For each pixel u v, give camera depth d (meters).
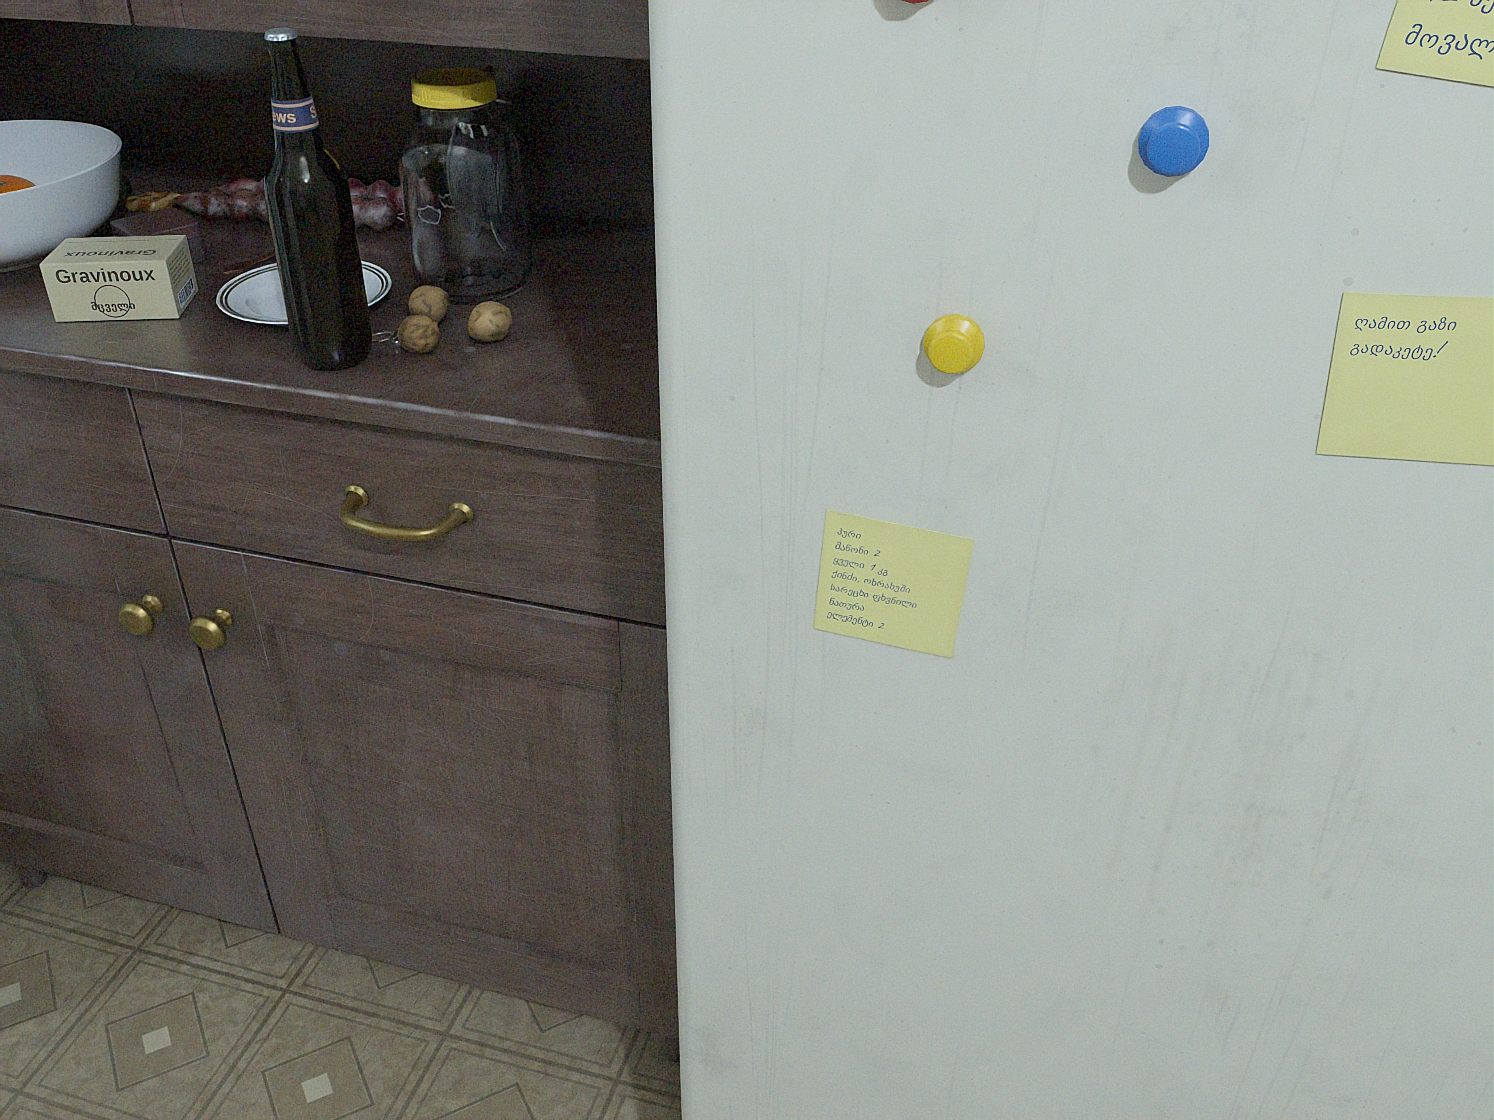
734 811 0.808
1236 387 0.578
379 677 1.134
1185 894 0.742
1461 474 0.570
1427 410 0.558
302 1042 1.421
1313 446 0.582
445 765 1.168
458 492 0.995
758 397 0.649
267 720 1.204
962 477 0.641
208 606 1.143
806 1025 0.901
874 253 0.592
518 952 1.287
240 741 1.231
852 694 0.733
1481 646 0.611
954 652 0.698
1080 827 0.738
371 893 1.309
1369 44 0.492
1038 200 0.559
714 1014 0.923
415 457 0.989
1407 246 0.527
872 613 0.698
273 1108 1.354
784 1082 0.943
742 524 0.692
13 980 1.483
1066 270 0.572
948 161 0.561
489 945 1.294
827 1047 0.907
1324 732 0.660
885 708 0.731
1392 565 0.602
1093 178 0.548
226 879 1.362
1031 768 0.725
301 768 1.233
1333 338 0.555
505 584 1.032
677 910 0.880
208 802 1.298
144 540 1.122
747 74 0.565
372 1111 1.353
